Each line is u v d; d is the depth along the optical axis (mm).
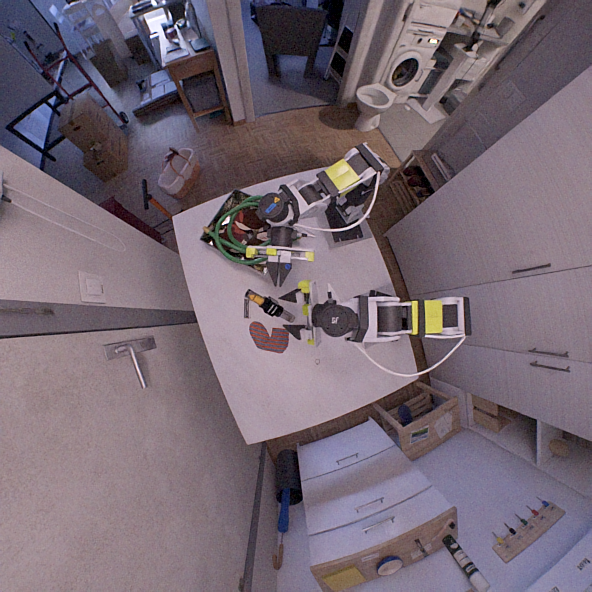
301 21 1041
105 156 1315
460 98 1583
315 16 983
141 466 351
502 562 297
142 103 1676
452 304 338
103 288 448
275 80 1706
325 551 501
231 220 745
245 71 1082
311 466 1088
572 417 367
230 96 1286
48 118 1571
